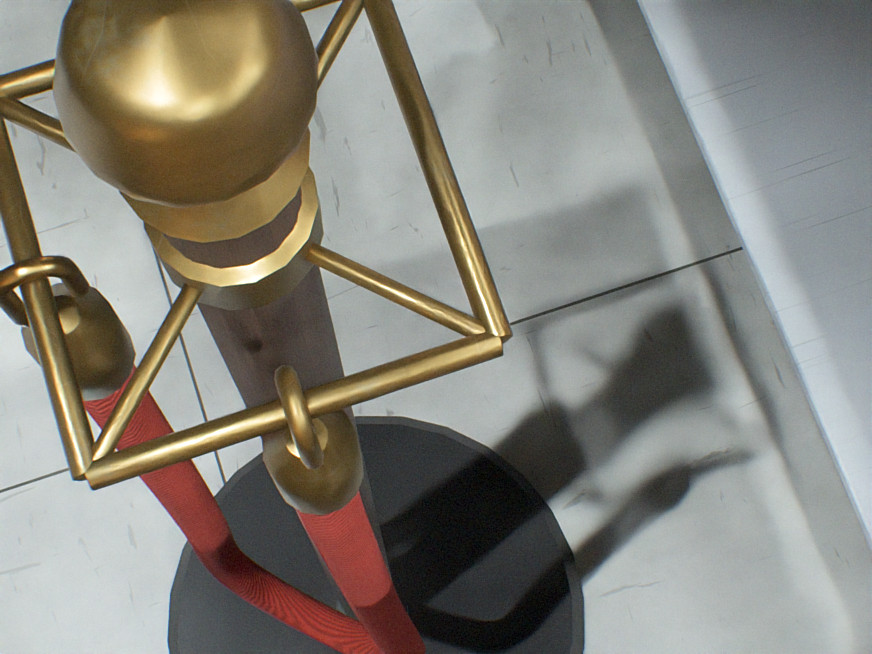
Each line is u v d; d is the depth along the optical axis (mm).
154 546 1274
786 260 1087
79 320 457
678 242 1340
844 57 1129
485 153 1365
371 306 1328
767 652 1244
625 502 1279
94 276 1339
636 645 1247
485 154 1365
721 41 1134
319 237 435
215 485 1288
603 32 1395
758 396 1302
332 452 448
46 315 421
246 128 333
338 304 1329
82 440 412
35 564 1272
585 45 1392
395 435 1274
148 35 327
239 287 418
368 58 1391
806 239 1091
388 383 415
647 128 1369
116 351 474
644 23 1397
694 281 1330
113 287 1336
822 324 1074
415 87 438
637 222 1345
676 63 1129
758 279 1089
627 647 1247
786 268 1085
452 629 1215
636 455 1289
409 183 1358
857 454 1049
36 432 1302
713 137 1113
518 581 1235
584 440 1294
